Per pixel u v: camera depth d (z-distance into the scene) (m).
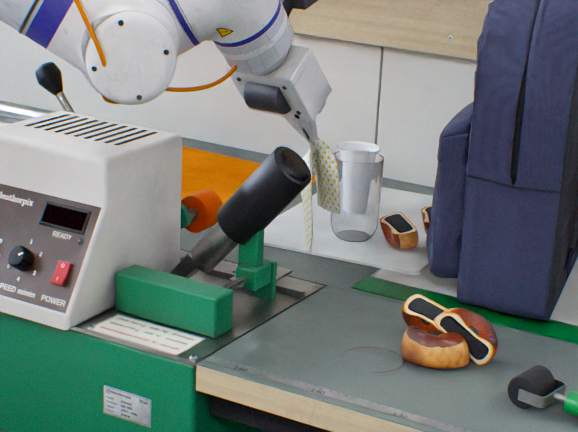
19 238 1.613
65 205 1.599
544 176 1.601
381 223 1.904
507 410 1.417
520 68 1.592
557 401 1.446
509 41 1.602
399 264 1.834
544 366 1.536
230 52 1.625
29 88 2.637
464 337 1.527
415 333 1.513
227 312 1.571
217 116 2.429
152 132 1.686
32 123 1.697
